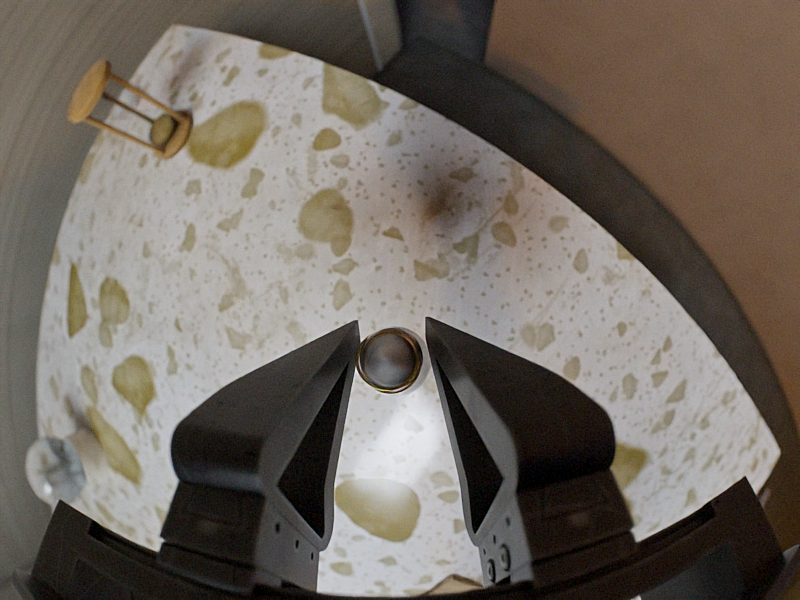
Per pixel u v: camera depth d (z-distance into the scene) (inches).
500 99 36.44
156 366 9.77
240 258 9.17
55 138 9.17
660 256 35.44
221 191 9.14
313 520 2.69
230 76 8.94
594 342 8.35
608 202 35.89
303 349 3.31
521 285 8.47
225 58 8.93
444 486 8.96
